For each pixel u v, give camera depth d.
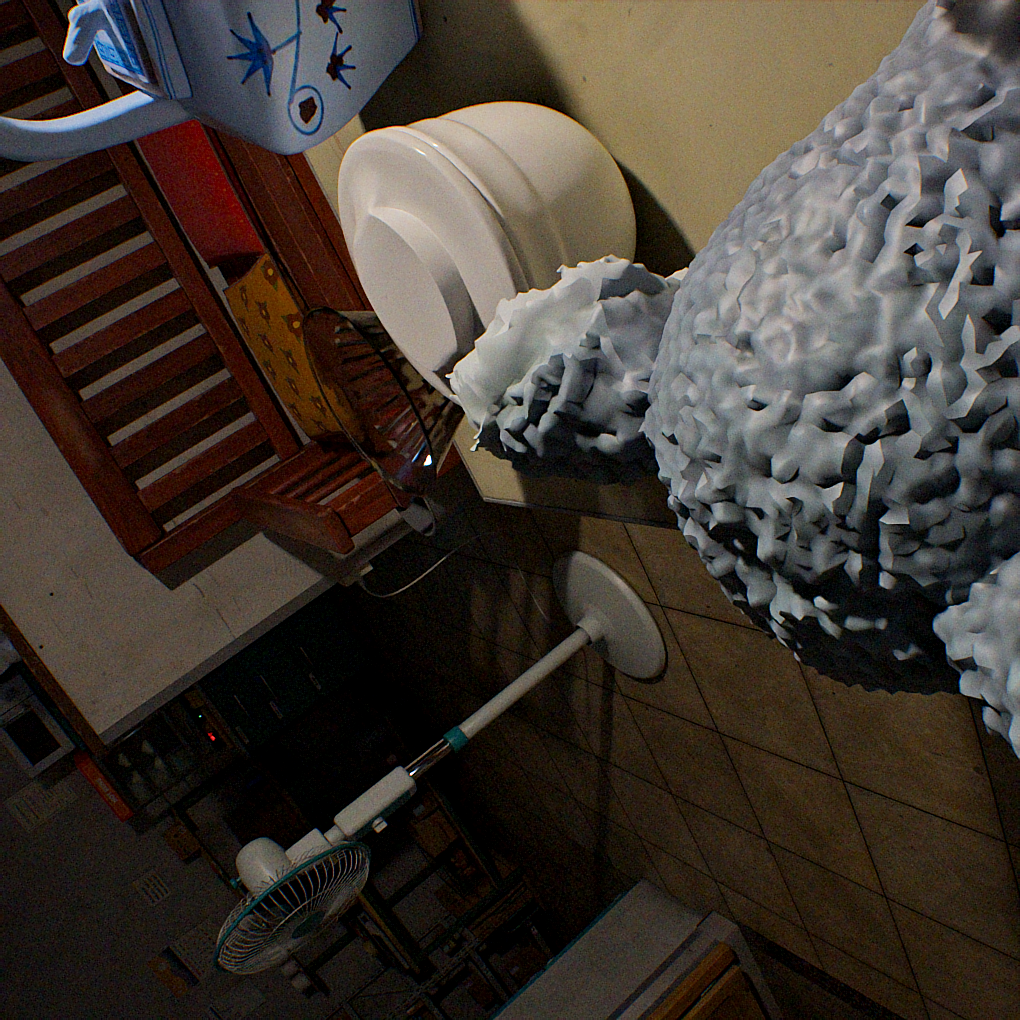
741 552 0.128
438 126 0.328
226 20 0.336
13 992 4.382
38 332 1.960
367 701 4.838
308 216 1.548
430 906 5.630
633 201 0.376
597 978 3.178
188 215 1.831
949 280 0.102
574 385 0.146
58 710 4.128
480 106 0.345
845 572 0.113
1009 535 0.103
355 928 5.116
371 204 0.341
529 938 5.755
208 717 4.276
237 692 4.293
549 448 0.153
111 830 4.591
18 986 4.393
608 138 0.365
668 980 2.943
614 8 0.322
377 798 2.071
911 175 0.105
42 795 4.398
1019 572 0.102
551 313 0.151
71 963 4.525
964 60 0.108
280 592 2.309
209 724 4.354
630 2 0.315
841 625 0.119
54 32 1.844
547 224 0.322
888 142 0.109
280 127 0.370
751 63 0.293
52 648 2.034
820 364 0.107
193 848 4.680
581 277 0.151
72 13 0.348
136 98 0.383
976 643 0.103
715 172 0.333
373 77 0.394
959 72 0.107
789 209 0.116
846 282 0.107
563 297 0.151
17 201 1.852
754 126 0.307
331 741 5.196
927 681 0.122
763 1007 3.142
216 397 2.118
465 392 0.160
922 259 0.103
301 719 5.037
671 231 0.369
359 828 2.039
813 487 0.110
